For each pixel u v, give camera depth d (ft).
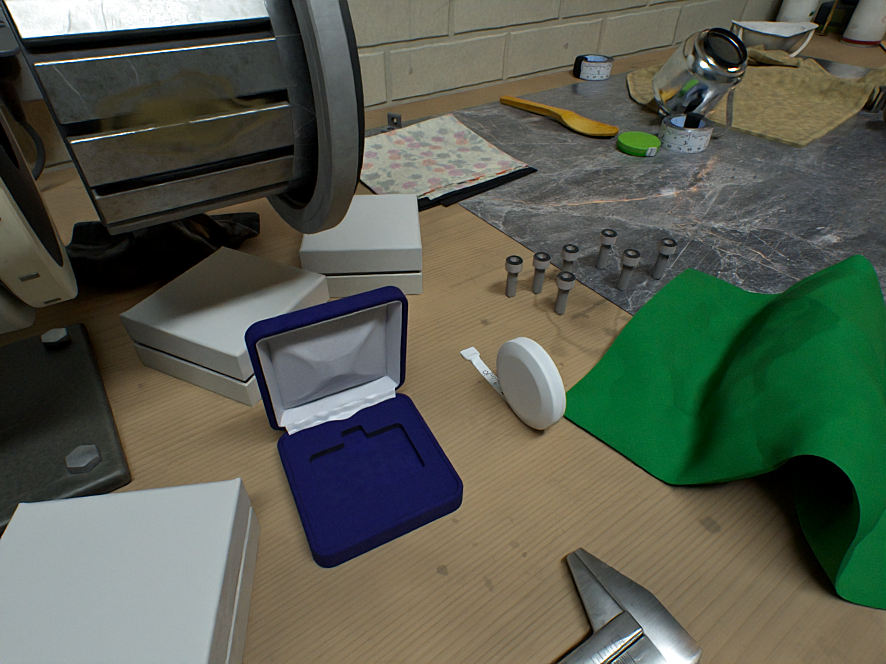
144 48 0.653
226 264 1.203
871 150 2.128
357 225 1.349
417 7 2.364
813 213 1.718
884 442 0.788
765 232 1.621
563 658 0.725
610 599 0.755
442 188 1.787
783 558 0.838
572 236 1.593
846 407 0.796
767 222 1.670
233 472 0.945
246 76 0.712
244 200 0.901
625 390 1.062
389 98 2.519
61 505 0.736
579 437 1.014
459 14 2.499
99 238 1.301
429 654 0.726
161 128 0.681
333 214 0.877
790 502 0.914
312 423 0.974
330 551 0.791
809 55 3.326
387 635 0.743
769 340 1.017
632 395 1.048
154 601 0.639
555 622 0.759
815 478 0.885
